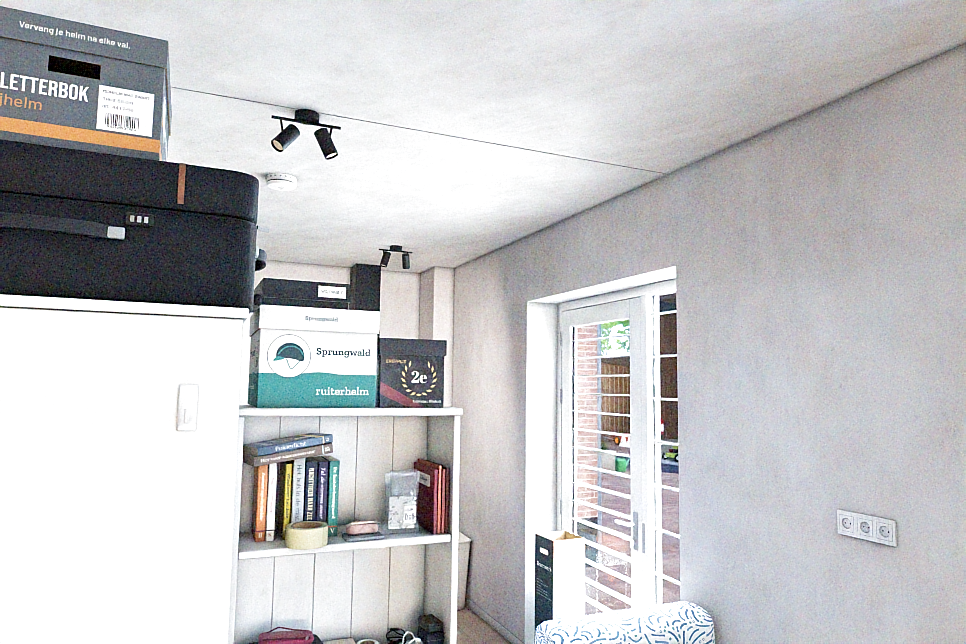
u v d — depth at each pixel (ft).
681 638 9.088
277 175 11.380
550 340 15.858
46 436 3.766
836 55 7.098
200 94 8.299
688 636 9.139
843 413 7.877
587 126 9.135
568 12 6.357
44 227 3.835
